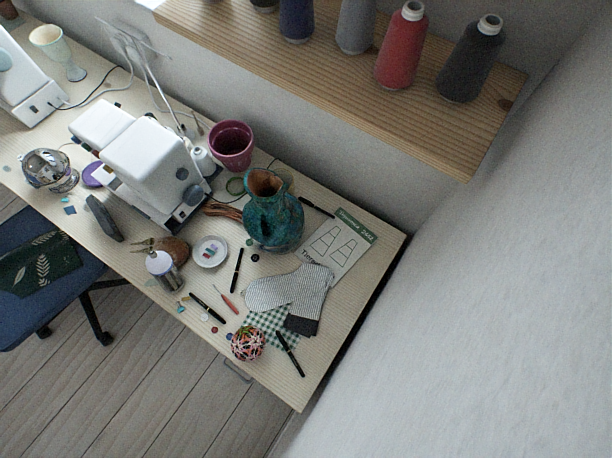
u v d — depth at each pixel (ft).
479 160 1.364
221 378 4.868
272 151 3.785
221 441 4.549
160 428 4.599
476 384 0.505
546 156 0.834
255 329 2.656
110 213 3.290
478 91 1.414
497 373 0.469
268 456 4.278
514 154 1.192
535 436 0.337
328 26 1.684
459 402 0.521
